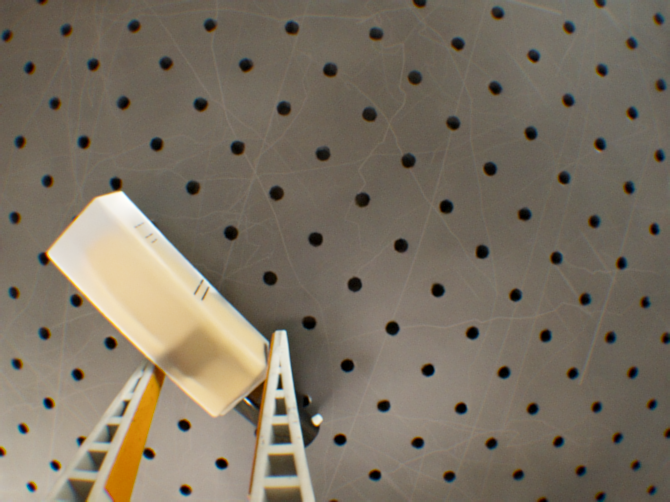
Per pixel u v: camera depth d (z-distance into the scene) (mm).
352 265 202
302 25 193
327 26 193
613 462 214
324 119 197
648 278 205
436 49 195
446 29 194
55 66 192
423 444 211
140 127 195
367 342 205
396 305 204
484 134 198
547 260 203
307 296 203
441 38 194
